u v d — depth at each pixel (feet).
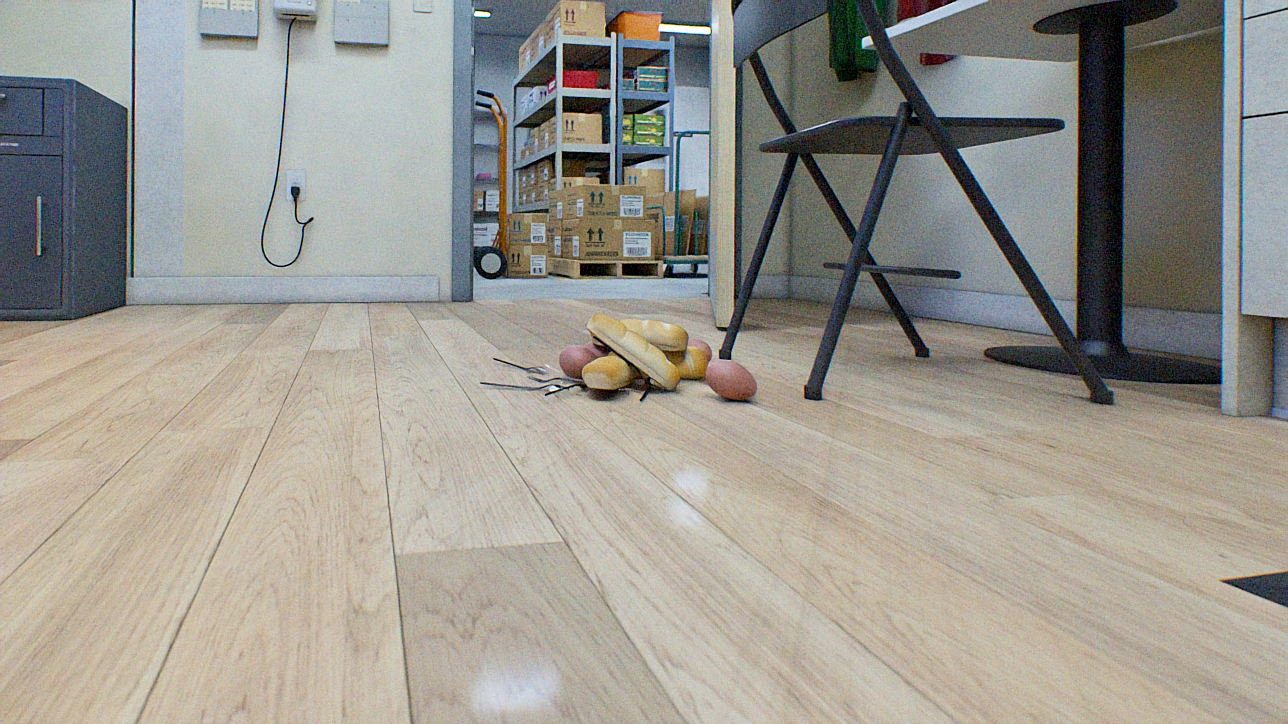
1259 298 3.133
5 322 6.351
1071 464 2.507
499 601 1.531
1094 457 2.591
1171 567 1.716
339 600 1.535
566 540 1.844
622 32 17.413
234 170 8.248
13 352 4.745
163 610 1.486
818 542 1.842
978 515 2.032
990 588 1.606
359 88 8.518
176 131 8.126
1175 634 1.423
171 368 4.198
